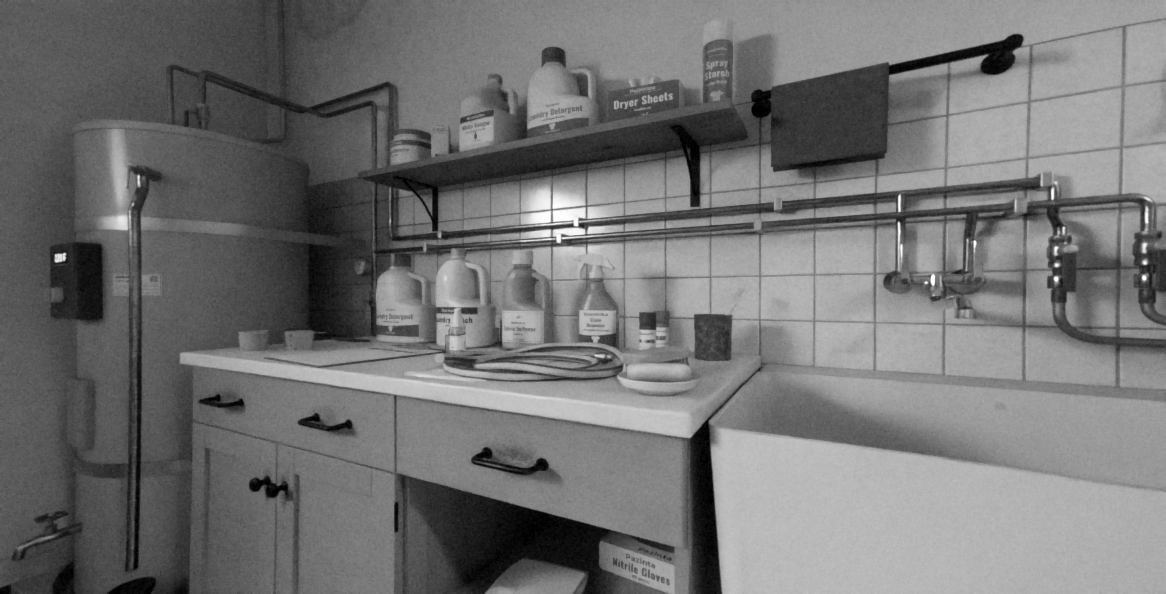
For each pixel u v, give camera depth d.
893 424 0.817
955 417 0.777
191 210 1.253
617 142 1.072
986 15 0.854
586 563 0.971
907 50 0.908
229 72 1.863
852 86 0.872
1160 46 0.753
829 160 0.927
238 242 1.320
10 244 1.384
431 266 1.526
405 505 0.784
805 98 0.911
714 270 1.087
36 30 1.429
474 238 1.438
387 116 1.625
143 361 1.219
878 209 0.931
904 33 0.911
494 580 0.913
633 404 0.555
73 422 1.241
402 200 1.591
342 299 1.751
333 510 0.860
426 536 0.815
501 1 1.382
